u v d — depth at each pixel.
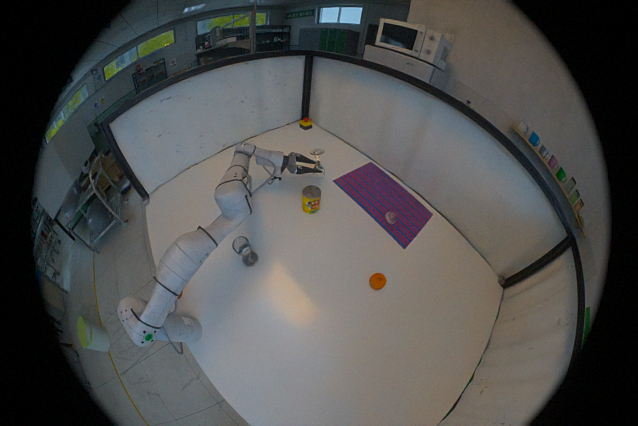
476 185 0.637
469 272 0.684
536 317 0.262
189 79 0.533
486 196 0.610
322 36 2.795
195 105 0.664
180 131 0.698
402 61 0.745
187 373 0.745
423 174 0.858
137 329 0.181
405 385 0.409
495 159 0.497
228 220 0.439
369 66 0.649
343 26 2.593
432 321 0.553
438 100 0.562
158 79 2.390
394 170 0.998
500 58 0.412
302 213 0.780
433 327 0.539
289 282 0.609
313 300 0.582
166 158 0.730
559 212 0.249
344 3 2.009
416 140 0.777
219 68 0.599
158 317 0.240
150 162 0.654
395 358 0.475
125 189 1.530
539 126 0.456
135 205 1.481
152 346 0.764
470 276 0.672
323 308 0.569
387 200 0.877
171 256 0.293
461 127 0.556
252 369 0.419
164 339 0.275
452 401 0.327
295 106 1.163
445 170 0.737
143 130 0.513
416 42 0.598
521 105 0.517
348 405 0.372
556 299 0.187
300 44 3.340
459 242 0.782
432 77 0.716
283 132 1.153
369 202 0.855
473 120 0.462
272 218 0.750
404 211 0.849
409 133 0.788
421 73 0.718
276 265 0.639
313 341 0.502
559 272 0.231
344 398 0.388
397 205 0.866
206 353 0.416
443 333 0.522
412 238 0.763
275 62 0.779
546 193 0.296
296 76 0.958
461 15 0.360
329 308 0.571
